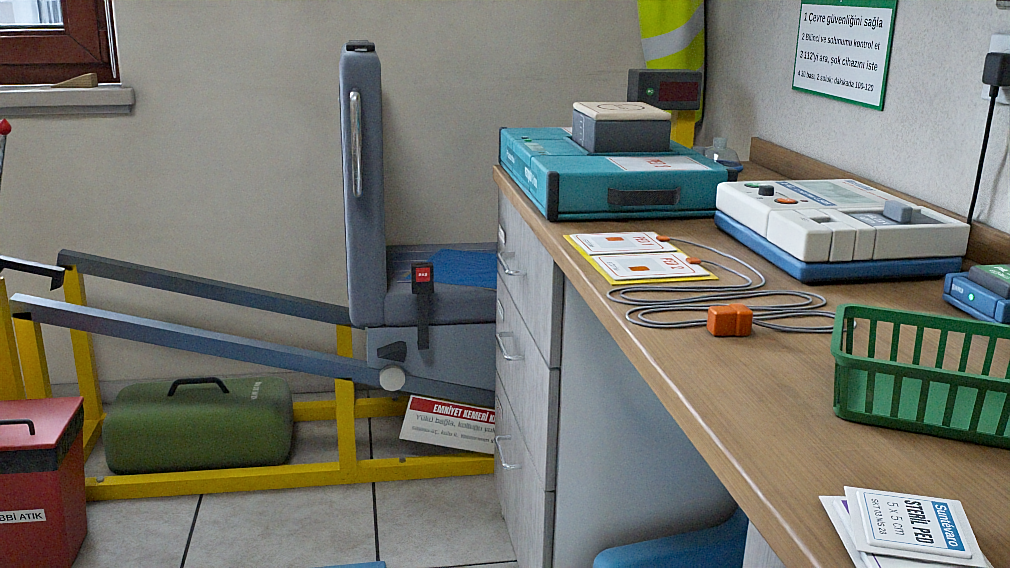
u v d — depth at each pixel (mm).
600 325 1309
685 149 1484
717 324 876
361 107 1798
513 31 2328
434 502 2029
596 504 1411
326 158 2352
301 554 1831
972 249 1151
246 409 2094
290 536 1890
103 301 2372
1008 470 640
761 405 738
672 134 1914
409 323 1972
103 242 2322
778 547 582
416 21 2277
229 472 2058
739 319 875
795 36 1620
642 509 1430
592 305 1027
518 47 2344
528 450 1533
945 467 643
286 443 2134
